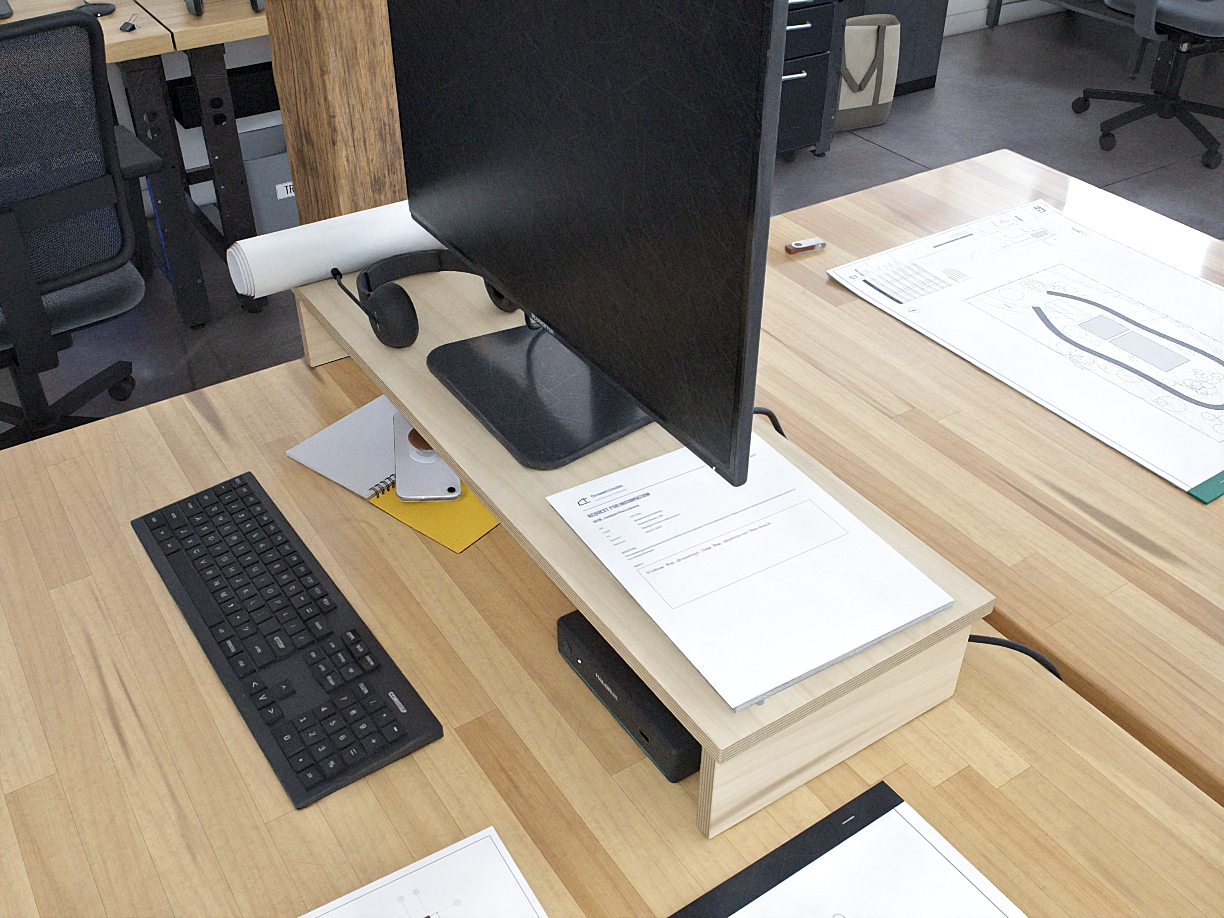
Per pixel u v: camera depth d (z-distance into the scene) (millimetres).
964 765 950
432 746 963
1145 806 917
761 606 908
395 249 1361
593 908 844
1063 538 1182
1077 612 1095
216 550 1134
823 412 1362
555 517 1008
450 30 1076
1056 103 4406
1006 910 839
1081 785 934
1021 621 1085
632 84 854
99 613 1084
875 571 942
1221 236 3485
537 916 819
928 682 966
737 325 844
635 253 930
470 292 1331
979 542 1176
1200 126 3933
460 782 933
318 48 1976
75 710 989
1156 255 1701
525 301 1133
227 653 1026
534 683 1020
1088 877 865
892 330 1516
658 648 883
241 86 3335
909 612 904
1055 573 1139
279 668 1016
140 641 1056
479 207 1151
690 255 865
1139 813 911
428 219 1274
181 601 1086
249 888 853
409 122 1229
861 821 900
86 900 843
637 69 843
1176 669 1036
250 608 1069
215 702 998
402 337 1199
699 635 883
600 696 989
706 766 848
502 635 1067
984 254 1689
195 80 2676
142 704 995
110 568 1135
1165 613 1094
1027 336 1503
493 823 902
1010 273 1643
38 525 1186
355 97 2041
